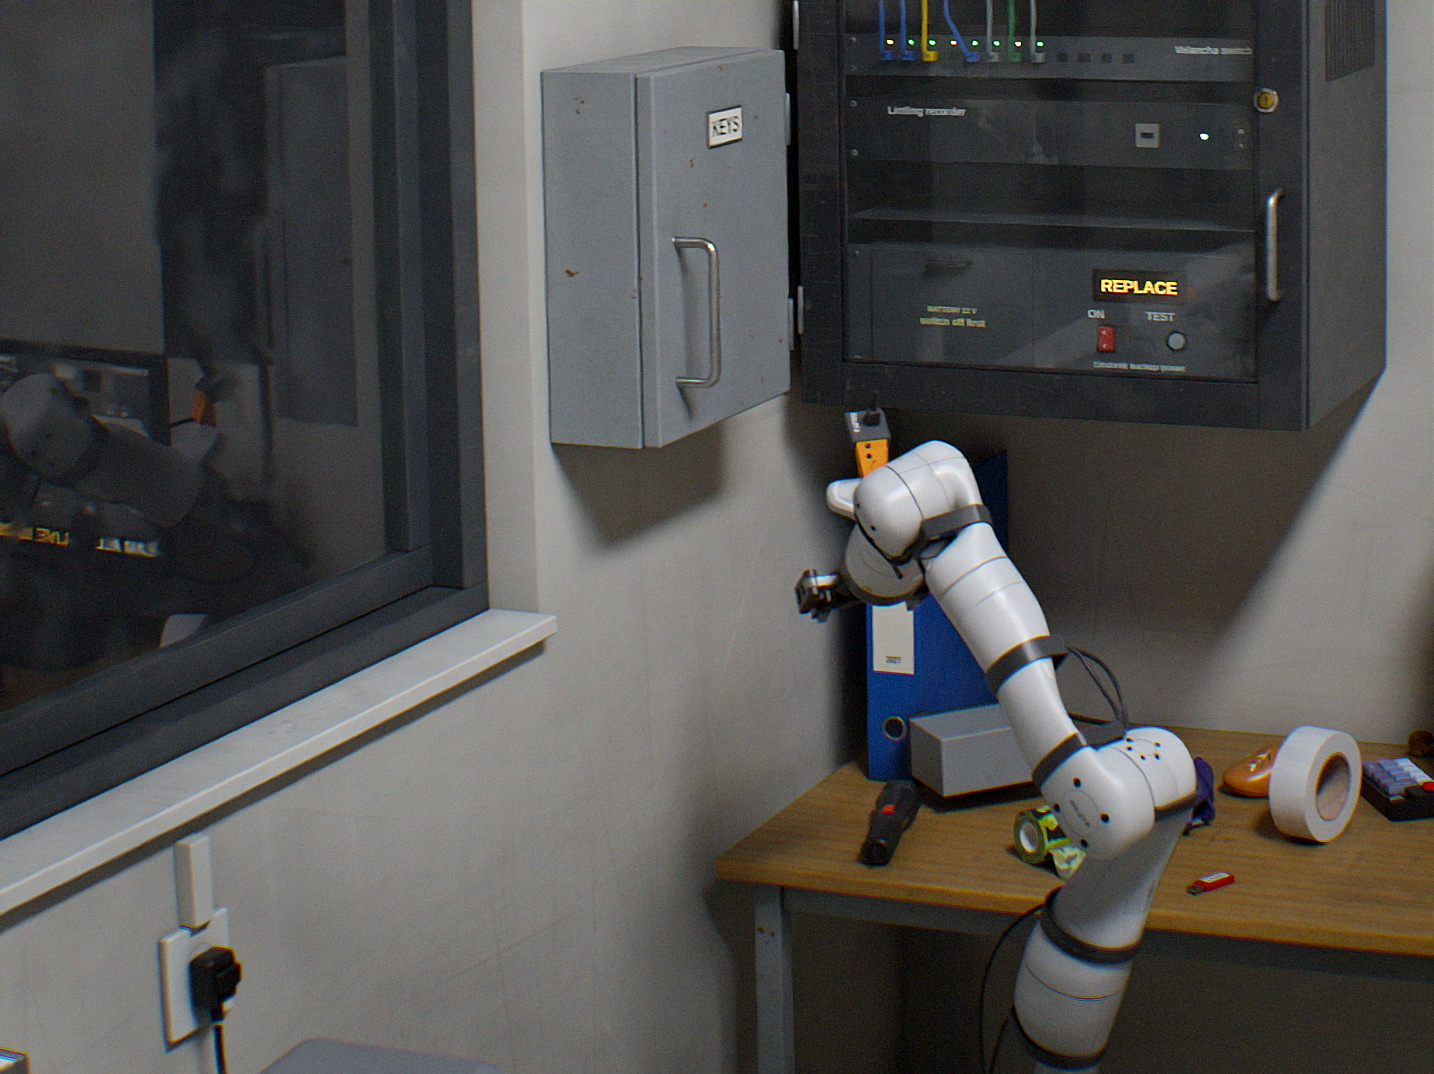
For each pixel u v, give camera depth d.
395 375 2.744
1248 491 3.467
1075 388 3.136
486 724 2.706
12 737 2.207
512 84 2.775
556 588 2.831
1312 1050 3.473
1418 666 3.402
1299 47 3.025
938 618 3.355
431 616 2.717
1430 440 3.383
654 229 2.765
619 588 2.951
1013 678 2.538
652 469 3.018
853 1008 3.516
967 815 3.205
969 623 2.571
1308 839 3.093
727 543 3.182
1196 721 3.506
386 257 2.740
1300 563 3.448
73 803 2.221
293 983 2.406
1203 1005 3.521
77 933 2.140
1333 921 2.850
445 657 2.643
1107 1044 2.617
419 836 2.595
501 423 2.800
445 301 2.763
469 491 2.782
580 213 2.790
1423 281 3.376
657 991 3.030
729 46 3.179
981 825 3.171
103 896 2.170
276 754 2.356
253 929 2.354
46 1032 2.101
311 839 2.435
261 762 2.335
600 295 2.787
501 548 2.809
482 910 2.697
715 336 2.788
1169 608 3.511
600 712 2.914
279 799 2.392
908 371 3.205
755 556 3.248
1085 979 2.555
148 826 2.191
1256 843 3.087
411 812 2.583
